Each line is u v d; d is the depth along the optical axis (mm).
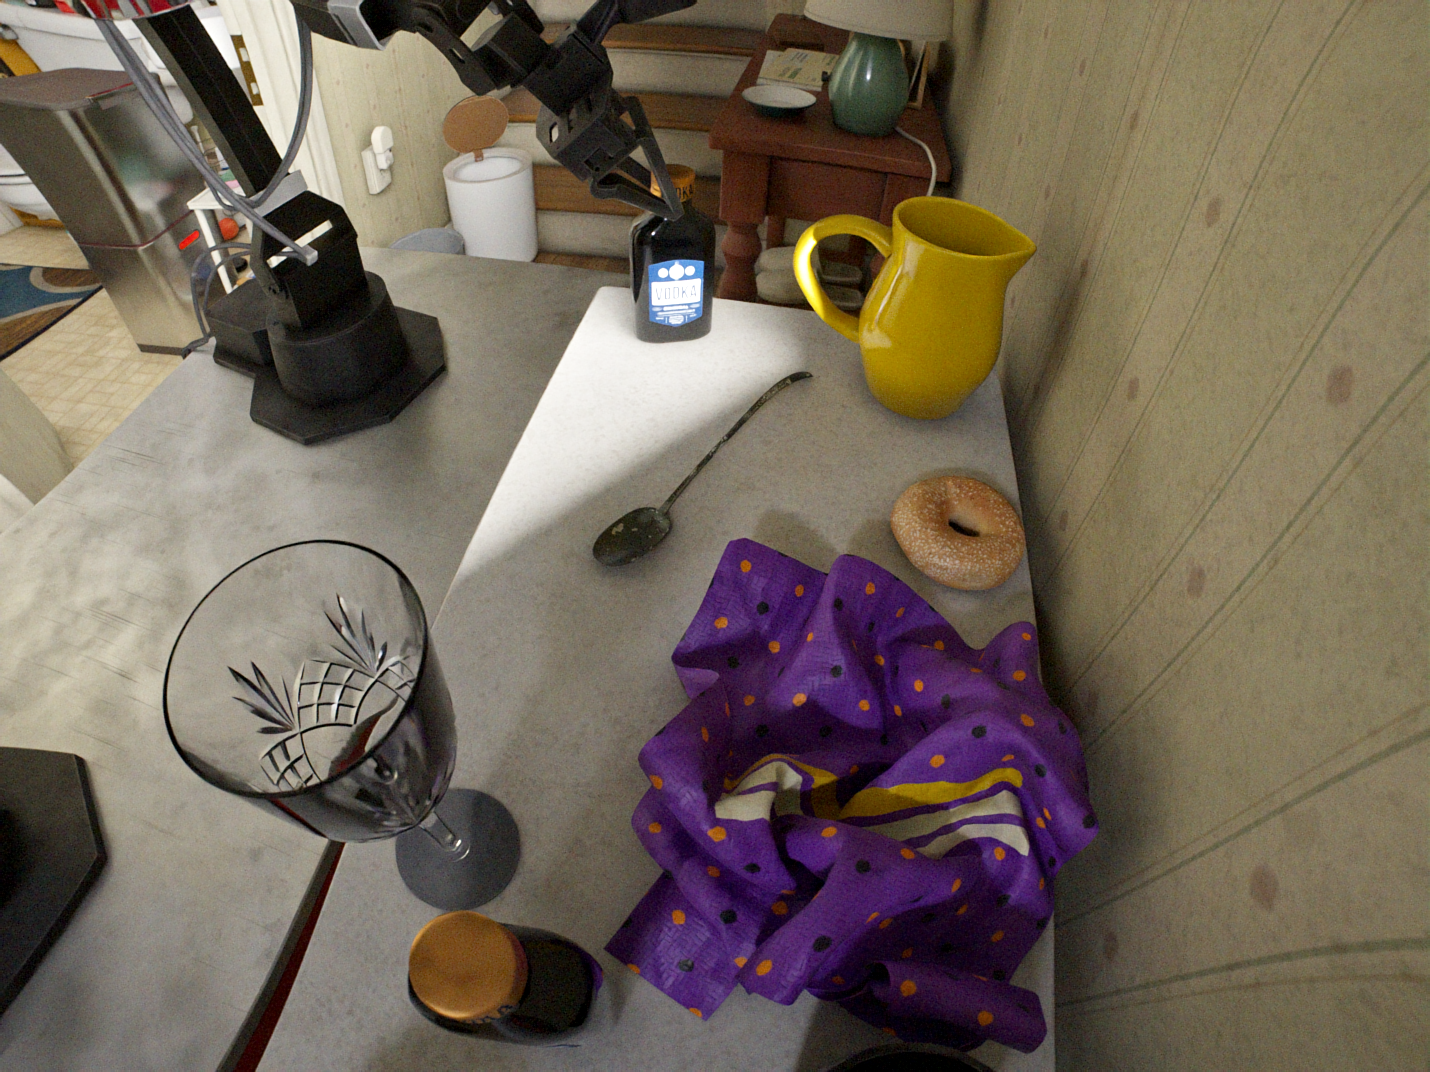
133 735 410
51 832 355
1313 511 203
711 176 2196
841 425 528
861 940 266
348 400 638
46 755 385
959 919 291
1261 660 220
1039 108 561
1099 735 341
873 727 361
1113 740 324
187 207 1635
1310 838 175
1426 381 159
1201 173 290
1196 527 282
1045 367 515
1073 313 464
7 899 332
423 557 537
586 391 537
